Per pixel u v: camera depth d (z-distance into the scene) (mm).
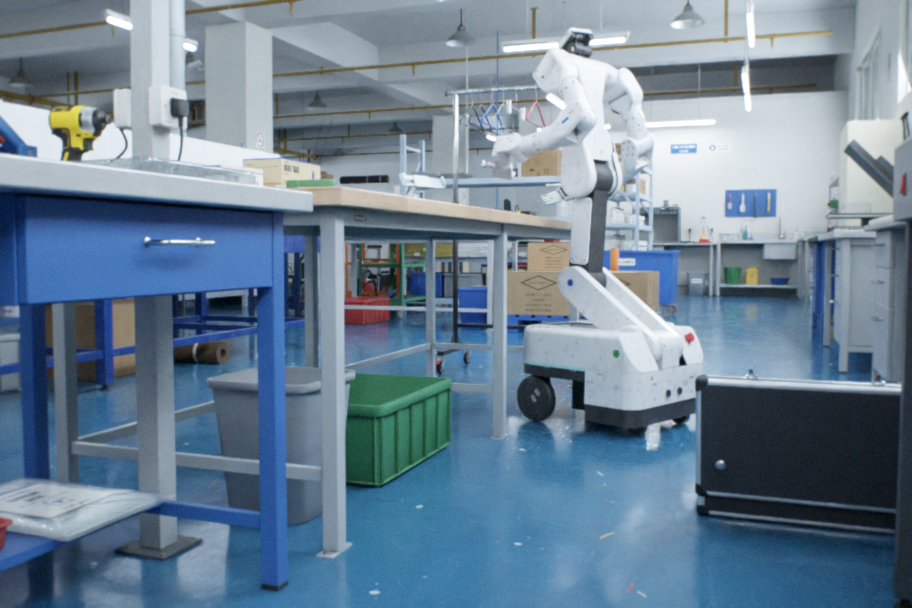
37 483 1785
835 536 2025
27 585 1720
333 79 14576
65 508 1612
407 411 2639
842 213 5578
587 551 1936
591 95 3424
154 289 1342
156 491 1913
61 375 2167
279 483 1702
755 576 1779
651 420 3134
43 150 3688
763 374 4715
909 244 1556
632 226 10703
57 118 1760
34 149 1776
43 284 1132
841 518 2069
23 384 1910
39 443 1917
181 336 6803
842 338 4748
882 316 3598
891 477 1968
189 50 13112
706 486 2142
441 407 2917
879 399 1945
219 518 1755
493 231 2987
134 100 1880
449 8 9956
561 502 2317
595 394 3169
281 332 1700
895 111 7939
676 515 2198
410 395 2624
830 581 1747
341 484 1922
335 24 12836
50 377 4546
